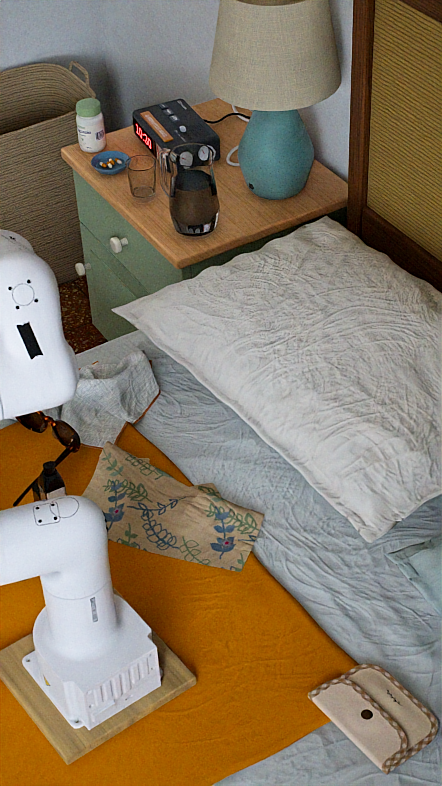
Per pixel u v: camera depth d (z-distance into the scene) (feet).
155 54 9.719
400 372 6.010
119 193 7.874
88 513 4.687
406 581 5.665
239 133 8.367
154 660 5.084
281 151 7.504
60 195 9.809
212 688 5.248
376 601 5.586
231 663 5.338
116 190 7.901
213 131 8.023
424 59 6.612
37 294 4.299
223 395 6.278
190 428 6.458
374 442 5.744
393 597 5.597
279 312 6.381
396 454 5.709
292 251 6.830
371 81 7.093
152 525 5.917
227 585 5.655
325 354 6.099
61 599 4.831
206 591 5.635
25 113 10.265
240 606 5.564
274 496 6.075
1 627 5.528
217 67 7.214
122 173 8.049
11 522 4.633
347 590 5.642
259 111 7.500
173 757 5.008
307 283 6.507
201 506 5.943
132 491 6.020
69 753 4.983
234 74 7.107
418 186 7.075
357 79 7.114
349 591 5.638
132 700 5.133
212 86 7.312
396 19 6.694
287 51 6.965
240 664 5.333
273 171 7.548
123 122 10.731
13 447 6.376
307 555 5.794
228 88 7.177
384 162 7.279
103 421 6.489
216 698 5.210
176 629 5.484
